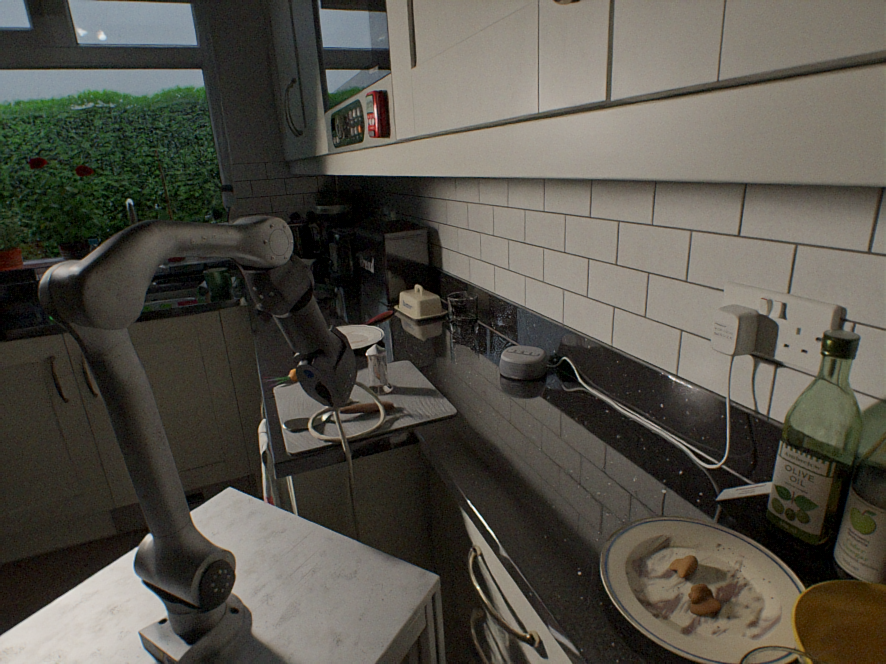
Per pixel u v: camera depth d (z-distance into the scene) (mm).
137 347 1818
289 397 1028
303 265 719
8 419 1725
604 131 394
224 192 2472
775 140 273
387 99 806
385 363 1012
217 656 609
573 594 535
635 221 830
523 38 436
